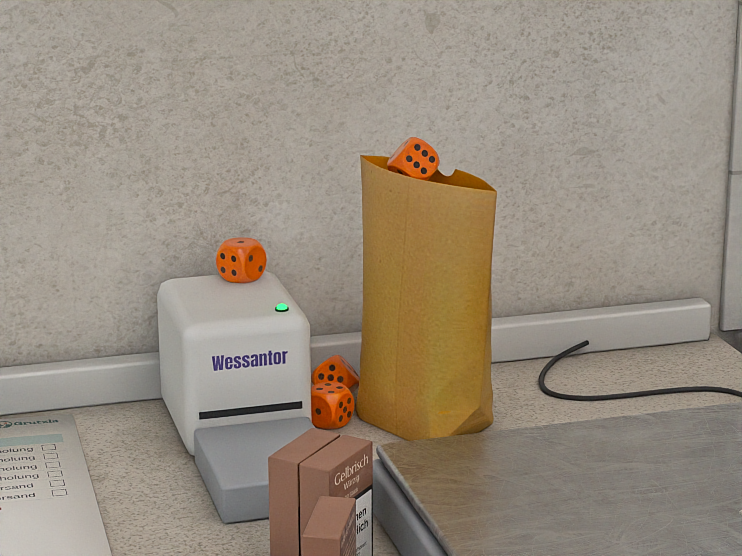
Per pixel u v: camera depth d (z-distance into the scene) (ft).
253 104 4.789
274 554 3.883
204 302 4.548
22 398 4.775
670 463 4.063
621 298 5.274
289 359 4.467
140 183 4.770
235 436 4.398
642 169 5.165
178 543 4.069
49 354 4.845
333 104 4.851
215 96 4.754
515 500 3.882
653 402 4.855
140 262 4.837
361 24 4.804
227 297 4.584
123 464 4.482
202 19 4.682
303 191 4.902
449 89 4.929
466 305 4.439
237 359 4.429
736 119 5.170
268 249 4.926
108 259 4.810
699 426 4.264
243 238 4.732
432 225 4.426
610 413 4.783
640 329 5.228
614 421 4.295
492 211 4.356
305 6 4.747
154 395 4.876
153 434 4.660
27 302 4.784
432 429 4.541
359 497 3.884
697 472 4.016
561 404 4.844
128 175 4.755
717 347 5.254
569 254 5.183
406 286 4.513
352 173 4.926
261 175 4.856
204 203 4.836
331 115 4.858
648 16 5.025
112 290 4.839
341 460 3.798
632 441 4.181
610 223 5.189
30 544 4.045
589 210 5.158
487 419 4.627
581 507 3.848
